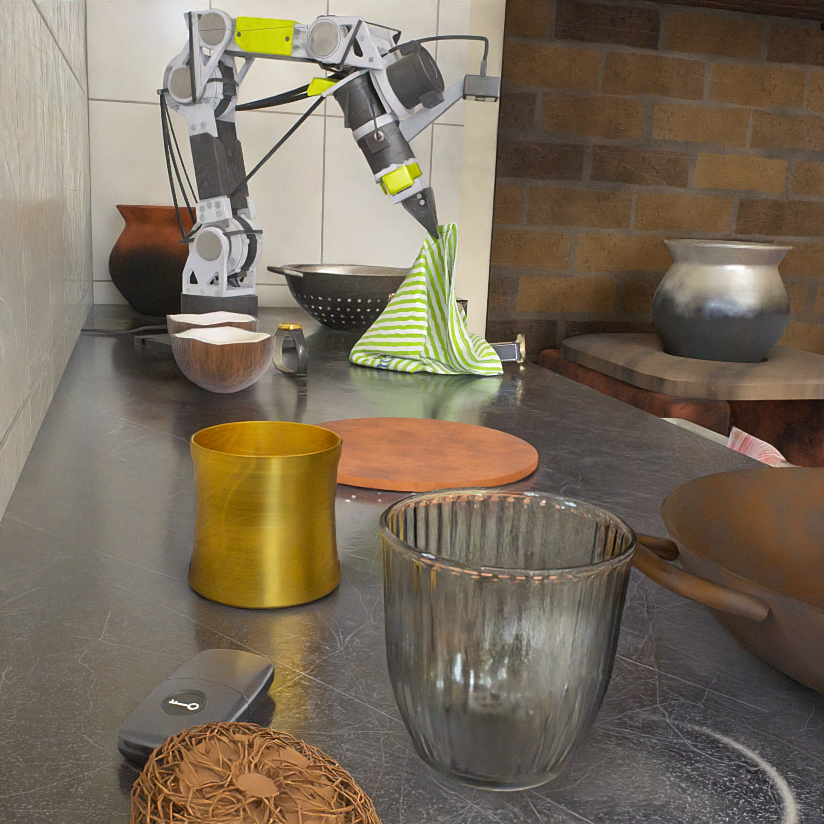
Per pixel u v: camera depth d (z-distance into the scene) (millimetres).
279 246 1712
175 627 428
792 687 399
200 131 1176
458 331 1118
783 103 1920
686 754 345
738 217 1949
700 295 1528
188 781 266
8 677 377
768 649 351
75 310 1213
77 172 1293
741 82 1885
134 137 1607
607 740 352
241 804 251
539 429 851
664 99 1849
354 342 1333
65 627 423
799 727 367
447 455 713
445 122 1744
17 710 354
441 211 1779
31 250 733
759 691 394
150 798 261
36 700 361
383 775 324
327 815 250
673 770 335
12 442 610
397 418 829
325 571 465
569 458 755
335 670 395
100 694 368
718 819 308
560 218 1845
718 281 1522
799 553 482
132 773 318
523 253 1841
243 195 1220
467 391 1013
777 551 480
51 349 883
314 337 1364
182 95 1162
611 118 1829
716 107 1882
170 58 1595
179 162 1635
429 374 1106
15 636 412
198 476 453
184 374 942
